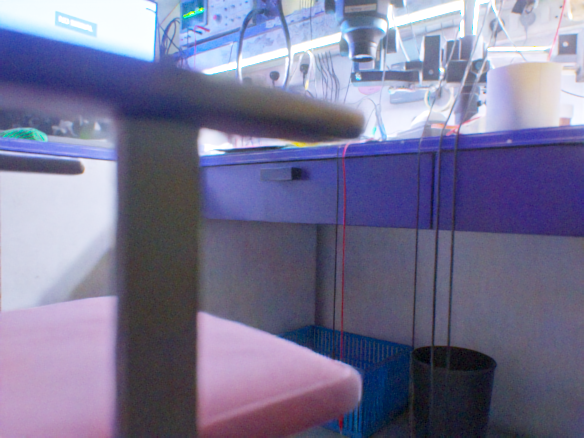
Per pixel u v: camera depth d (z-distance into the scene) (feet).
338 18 3.048
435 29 4.709
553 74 2.465
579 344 3.978
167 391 0.752
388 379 4.477
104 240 3.707
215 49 5.378
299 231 5.417
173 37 5.771
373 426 4.288
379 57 3.306
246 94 0.744
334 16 4.278
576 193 2.269
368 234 5.310
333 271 5.643
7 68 0.534
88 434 0.925
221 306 4.578
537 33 4.033
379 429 4.377
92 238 3.633
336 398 1.277
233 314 4.703
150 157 0.713
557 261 4.071
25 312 1.901
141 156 0.704
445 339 4.748
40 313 1.860
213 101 0.709
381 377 4.357
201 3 5.444
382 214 2.968
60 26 4.796
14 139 3.186
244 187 3.789
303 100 0.827
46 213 3.368
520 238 4.262
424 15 3.852
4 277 3.184
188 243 0.763
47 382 1.181
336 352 5.643
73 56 0.574
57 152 3.402
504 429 4.394
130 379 0.711
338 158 3.262
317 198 3.304
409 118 4.947
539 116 2.460
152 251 0.723
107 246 3.729
